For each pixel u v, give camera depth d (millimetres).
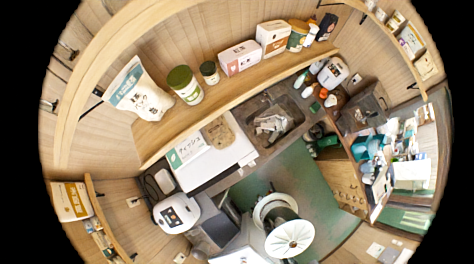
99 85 140
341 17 421
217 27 277
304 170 1666
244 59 341
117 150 376
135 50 172
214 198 1310
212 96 369
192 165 562
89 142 190
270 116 993
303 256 1272
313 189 1596
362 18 305
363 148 823
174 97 366
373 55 464
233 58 321
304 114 905
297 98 934
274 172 1667
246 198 1585
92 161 239
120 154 414
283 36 322
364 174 773
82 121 128
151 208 698
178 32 220
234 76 385
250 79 382
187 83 261
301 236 600
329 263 946
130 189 615
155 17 58
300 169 1670
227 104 344
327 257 1135
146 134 342
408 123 1316
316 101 897
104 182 384
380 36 291
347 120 844
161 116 343
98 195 271
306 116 899
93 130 192
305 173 1656
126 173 595
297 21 308
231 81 380
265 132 1031
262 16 306
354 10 329
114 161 401
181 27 211
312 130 1517
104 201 300
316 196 1567
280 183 1631
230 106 369
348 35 564
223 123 547
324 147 1738
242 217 1382
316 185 1608
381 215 905
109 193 382
